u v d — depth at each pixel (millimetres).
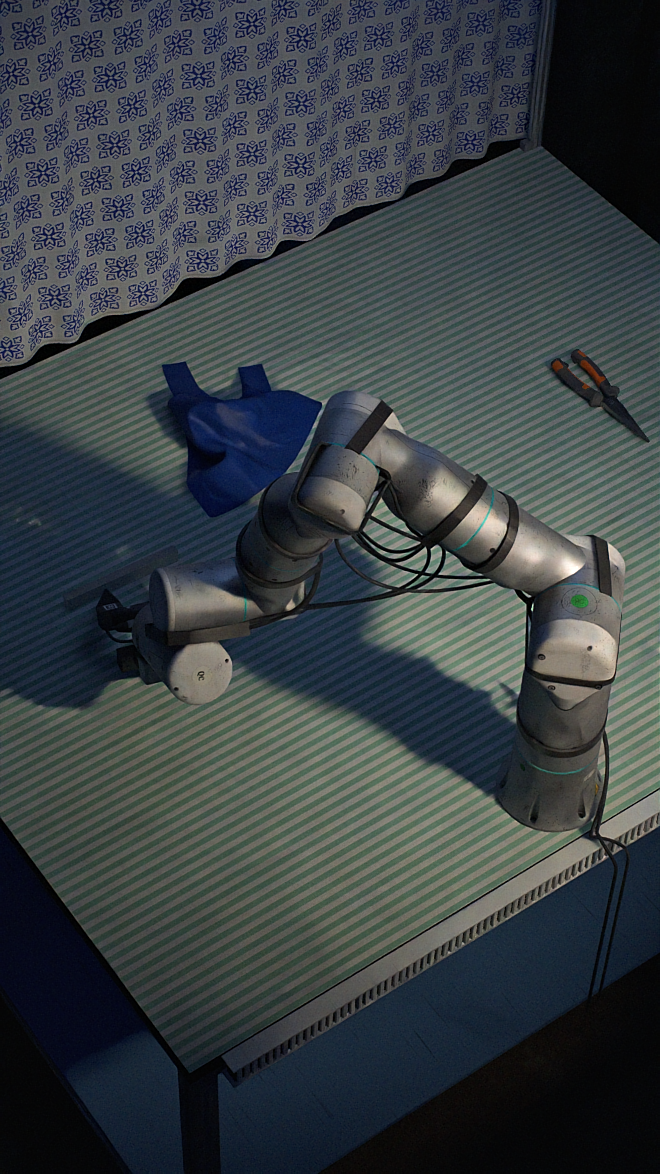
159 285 3976
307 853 3251
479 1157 3922
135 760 3353
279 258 4098
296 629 3526
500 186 4246
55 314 3888
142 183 3789
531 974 3896
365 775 3344
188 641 3203
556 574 3043
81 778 3329
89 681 3449
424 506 2949
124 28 3548
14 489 3708
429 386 3888
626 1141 3948
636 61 5101
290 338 3960
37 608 3542
